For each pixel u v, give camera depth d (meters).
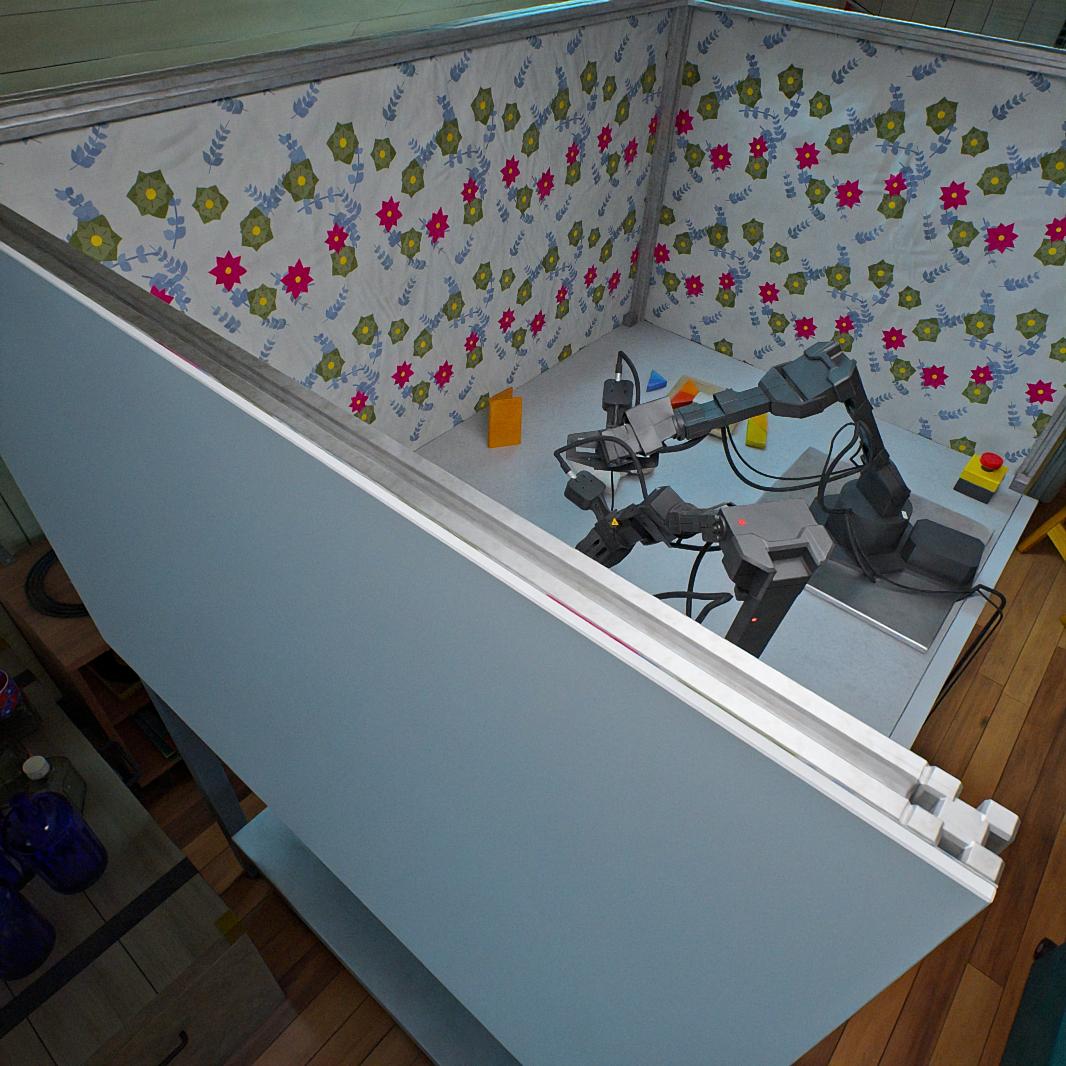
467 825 0.500
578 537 1.364
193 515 0.535
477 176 1.295
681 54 1.538
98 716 1.553
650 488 1.475
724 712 0.269
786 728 0.266
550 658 0.318
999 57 1.215
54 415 0.640
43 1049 1.117
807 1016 0.336
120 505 0.654
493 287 1.471
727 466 1.537
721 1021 0.399
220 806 1.493
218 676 0.758
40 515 0.939
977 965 1.685
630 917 0.405
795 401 1.076
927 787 0.253
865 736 0.265
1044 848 1.890
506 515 0.338
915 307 1.521
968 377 1.525
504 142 1.307
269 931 1.662
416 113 1.134
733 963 0.355
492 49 1.189
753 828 0.286
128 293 0.469
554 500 1.435
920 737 2.105
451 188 1.262
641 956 0.424
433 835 0.563
